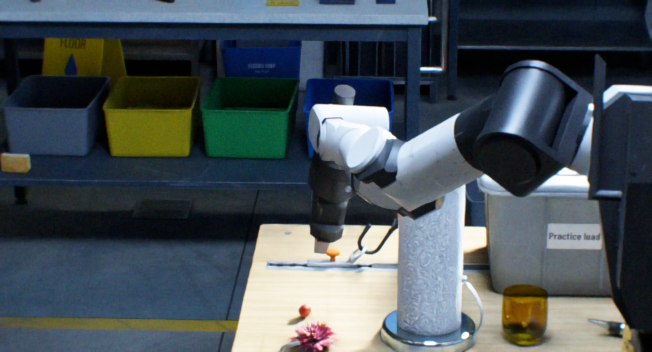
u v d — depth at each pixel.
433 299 2.536
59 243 5.181
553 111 1.948
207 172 4.886
